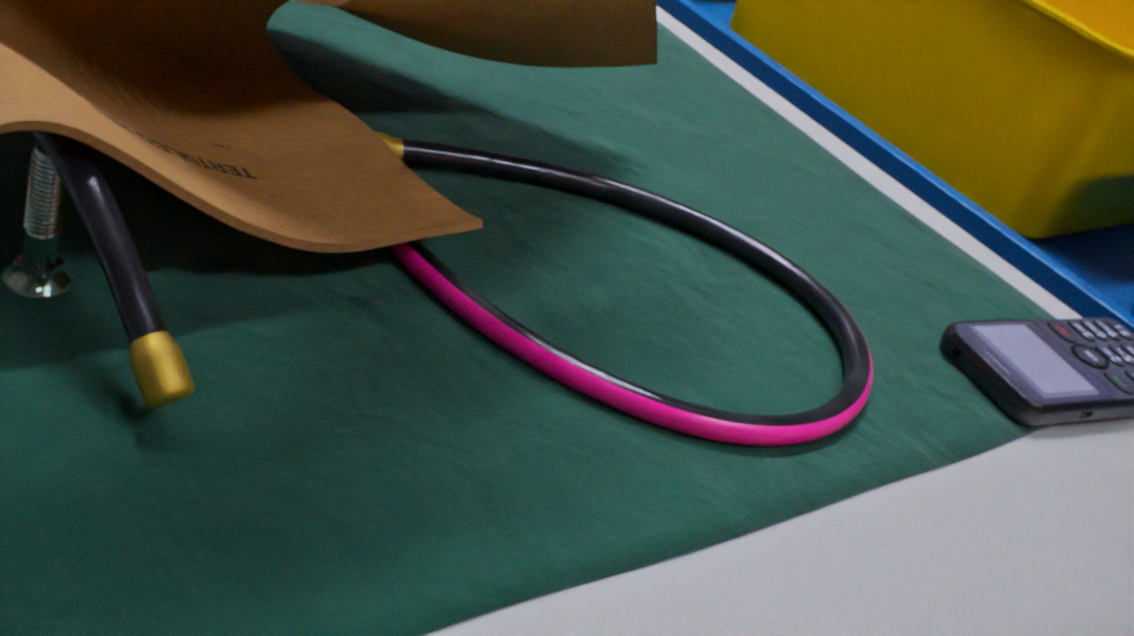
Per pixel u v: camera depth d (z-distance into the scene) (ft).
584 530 1.338
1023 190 2.695
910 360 1.866
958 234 2.328
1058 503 1.680
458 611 1.191
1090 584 1.551
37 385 1.265
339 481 1.286
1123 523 1.689
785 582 1.379
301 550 1.193
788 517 1.468
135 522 1.159
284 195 1.598
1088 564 1.585
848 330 1.811
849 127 2.853
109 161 1.644
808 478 1.541
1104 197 2.814
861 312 1.947
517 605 1.229
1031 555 1.563
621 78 2.438
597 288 1.762
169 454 1.245
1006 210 2.732
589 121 2.224
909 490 1.597
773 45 3.163
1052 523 1.636
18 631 1.027
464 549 1.260
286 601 1.137
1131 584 1.578
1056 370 1.890
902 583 1.440
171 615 1.087
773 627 1.315
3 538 1.098
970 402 1.817
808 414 1.588
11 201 1.506
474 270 1.701
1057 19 2.558
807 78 3.096
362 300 1.563
